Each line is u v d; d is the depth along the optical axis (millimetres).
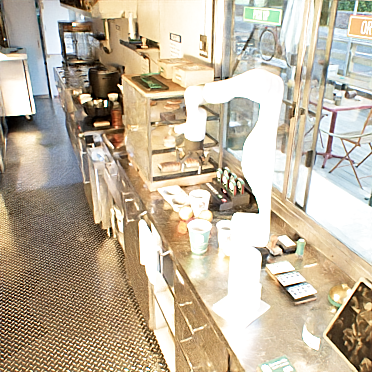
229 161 2137
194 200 1727
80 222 3502
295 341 1164
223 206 1848
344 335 953
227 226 1601
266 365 1060
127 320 2472
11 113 5909
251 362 1096
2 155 4796
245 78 1171
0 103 5562
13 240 3238
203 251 1542
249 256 1167
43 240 3244
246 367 1082
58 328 2406
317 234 1508
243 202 1883
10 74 5693
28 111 5987
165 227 1714
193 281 1398
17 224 3458
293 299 1312
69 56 5299
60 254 3076
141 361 2201
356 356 914
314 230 1519
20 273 2865
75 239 3263
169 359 2094
